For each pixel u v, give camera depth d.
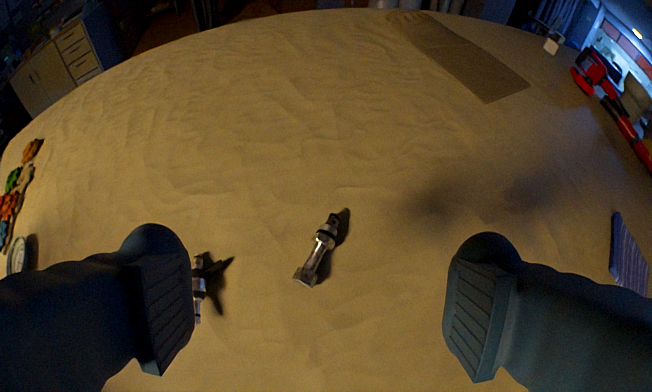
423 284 0.247
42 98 1.175
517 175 0.334
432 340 0.216
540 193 0.319
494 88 0.457
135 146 0.323
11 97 1.067
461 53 0.531
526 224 0.289
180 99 0.382
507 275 0.058
